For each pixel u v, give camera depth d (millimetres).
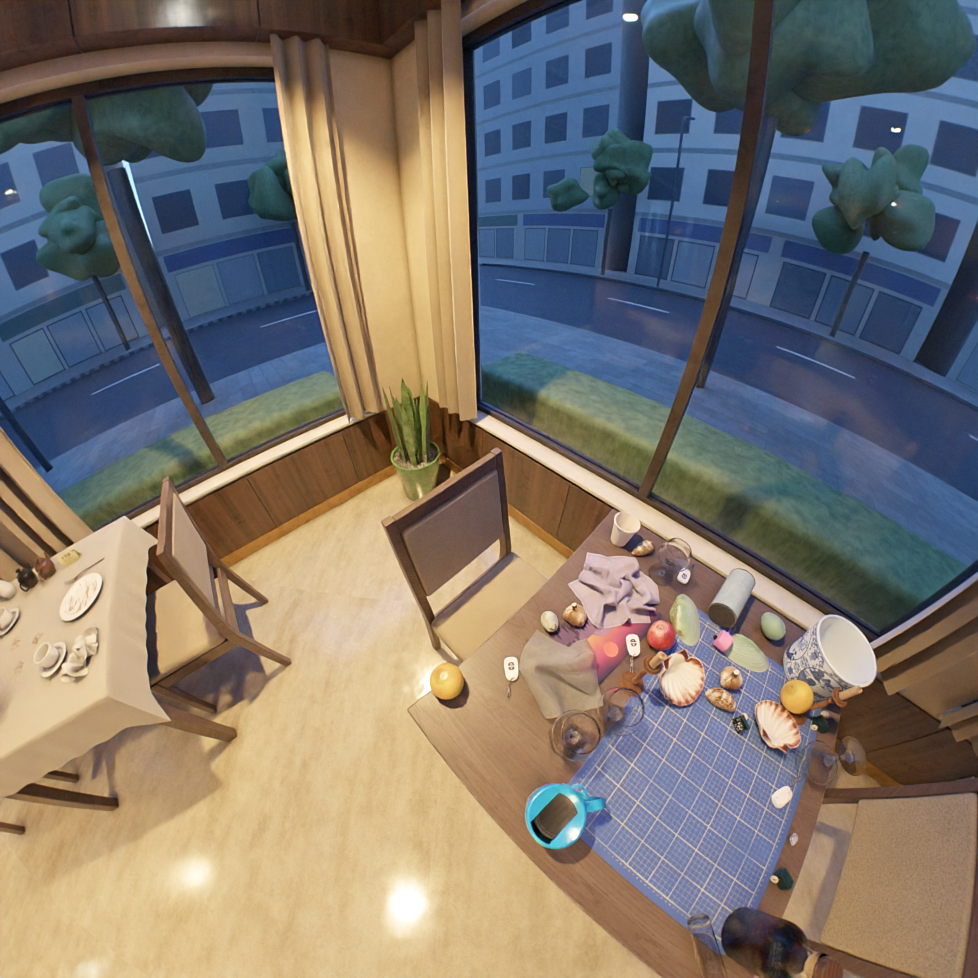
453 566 986
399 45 832
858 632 427
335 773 880
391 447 2148
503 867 646
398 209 1402
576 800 350
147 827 549
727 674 523
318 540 1803
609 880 291
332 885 568
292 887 539
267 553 1712
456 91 803
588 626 686
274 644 1280
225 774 800
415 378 2032
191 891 431
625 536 821
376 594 1530
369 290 1534
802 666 461
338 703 1099
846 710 633
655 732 482
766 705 460
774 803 314
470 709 556
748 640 576
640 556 834
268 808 738
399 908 534
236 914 420
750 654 552
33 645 478
